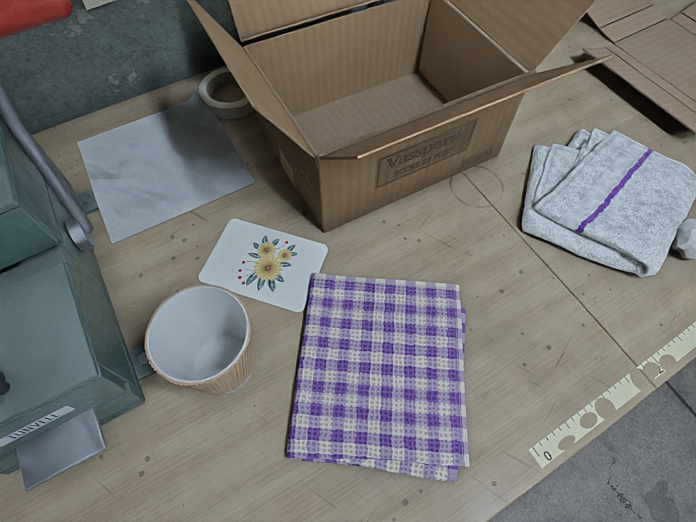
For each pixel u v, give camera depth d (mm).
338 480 466
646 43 856
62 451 426
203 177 666
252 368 507
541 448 484
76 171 671
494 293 579
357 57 700
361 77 738
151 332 433
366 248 610
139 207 637
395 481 466
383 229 627
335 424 485
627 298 579
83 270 503
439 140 580
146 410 498
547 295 579
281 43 613
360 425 485
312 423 484
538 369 529
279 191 657
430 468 468
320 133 712
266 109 429
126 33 689
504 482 467
